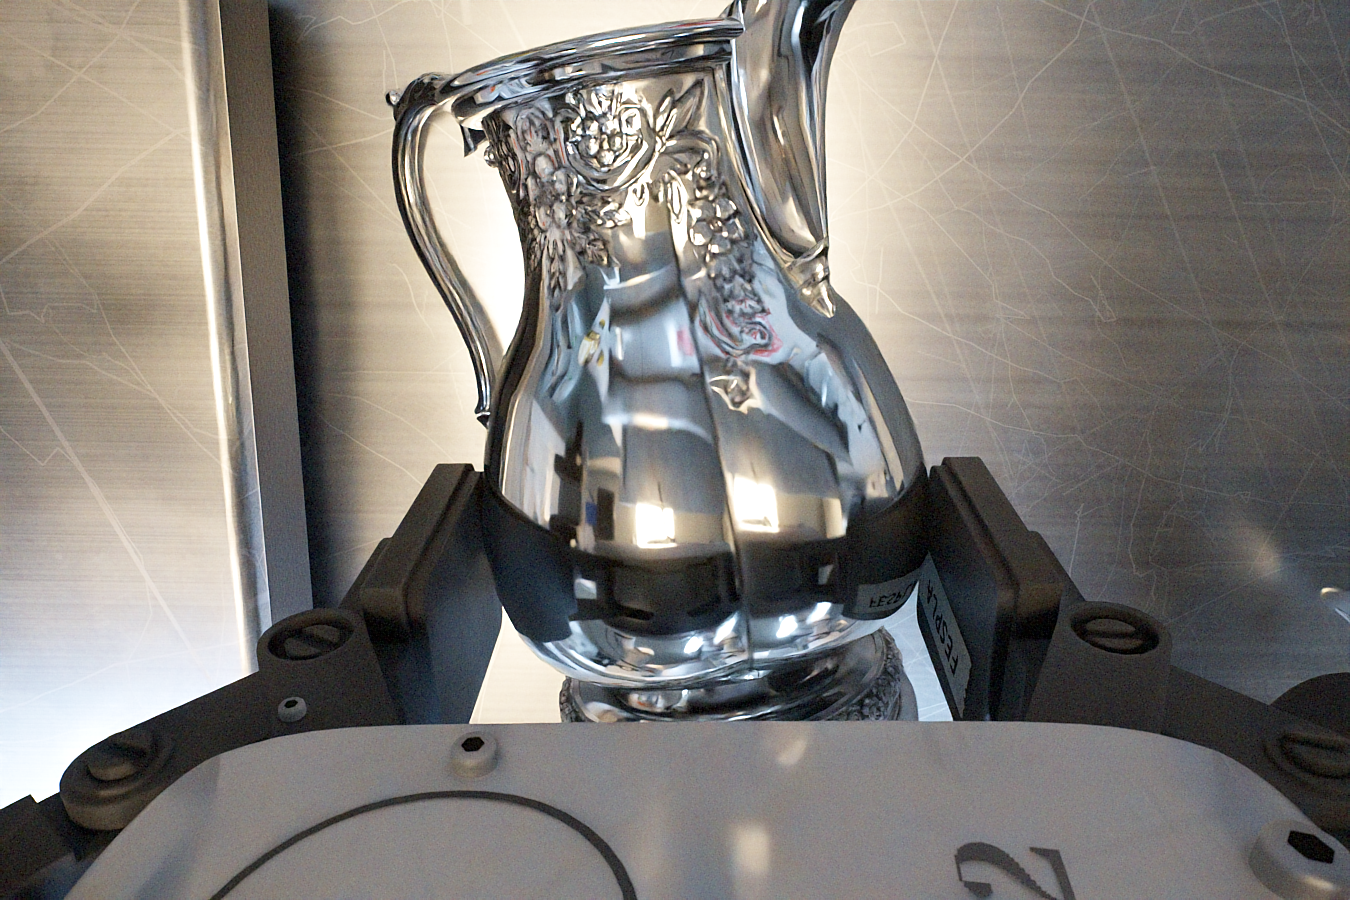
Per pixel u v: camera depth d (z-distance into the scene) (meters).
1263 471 0.191
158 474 0.147
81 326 0.141
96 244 0.138
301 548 0.183
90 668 0.155
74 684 0.155
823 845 0.067
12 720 0.157
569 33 0.171
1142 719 0.091
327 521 0.193
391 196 0.177
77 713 0.156
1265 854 0.064
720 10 0.170
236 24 0.151
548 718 0.203
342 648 0.105
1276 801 0.072
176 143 0.135
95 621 0.153
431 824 0.070
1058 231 0.180
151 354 0.142
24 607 0.152
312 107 0.174
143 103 0.134
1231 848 0.067
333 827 0.070
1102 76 0.173
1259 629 0.199
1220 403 0.188
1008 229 0.179
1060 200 0.178
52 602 0.152
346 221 0.178
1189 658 0.201
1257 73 0.173
